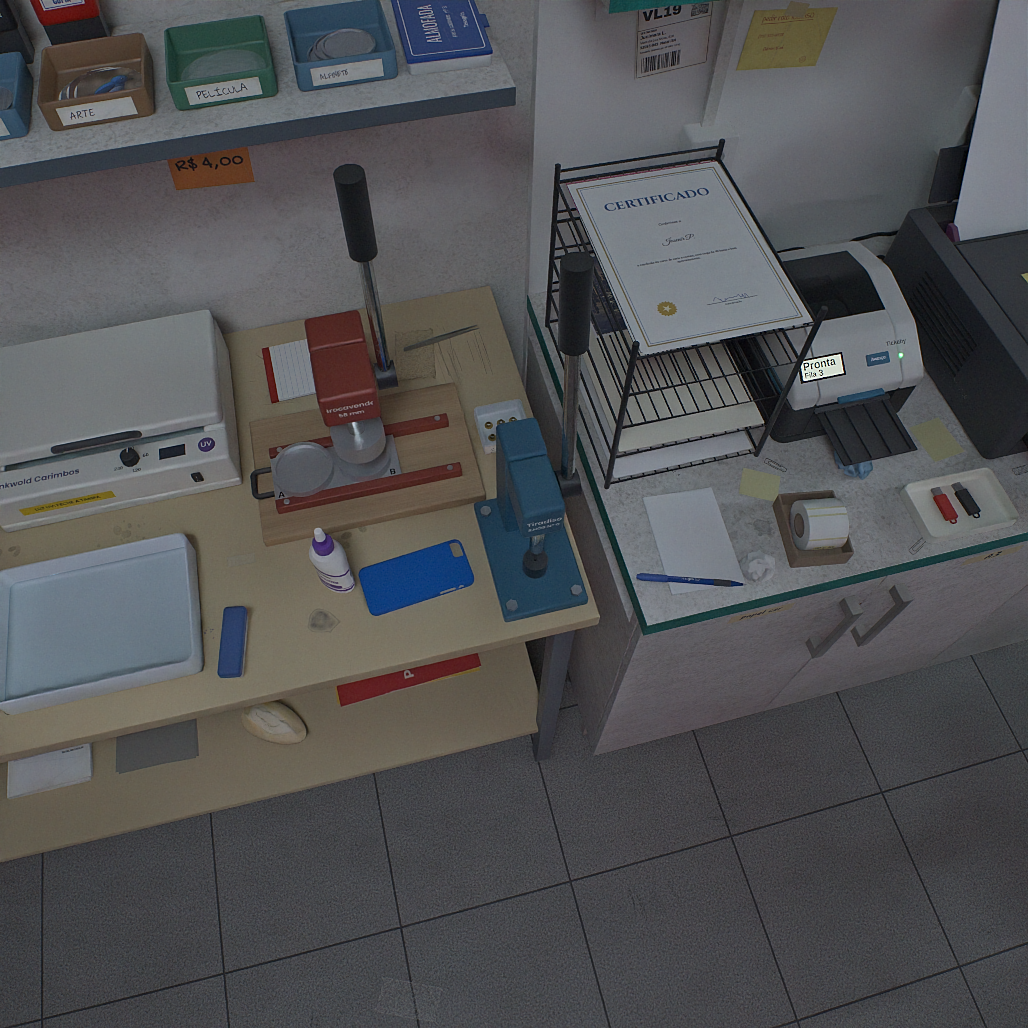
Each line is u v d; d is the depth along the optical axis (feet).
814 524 3.496
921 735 5.829
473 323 4.249
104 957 5.080
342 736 5.087
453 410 3.887
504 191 3.908
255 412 3.954
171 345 3.734
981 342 3.751
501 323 4.250
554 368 4.187
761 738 5.815
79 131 2.549
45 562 3.383
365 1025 4.918
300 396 3.999
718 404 3.752
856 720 5.882
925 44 3.685
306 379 4.035
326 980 5.037
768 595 3.567
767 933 5.187
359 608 3.450
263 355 4.109
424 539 3.616
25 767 4.902
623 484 3.844
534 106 3.495
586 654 5.021
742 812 5.561
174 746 5.034
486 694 5.229
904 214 4.630
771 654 4.533
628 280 3.237
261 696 3.261
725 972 5.076
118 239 3.598
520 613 3.390
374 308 2.962
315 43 2.726
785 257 3.907
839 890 5.315
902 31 3.598
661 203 3.465
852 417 3.767
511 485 3.074
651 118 3.681
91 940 5.127
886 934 5.183
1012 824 5.522
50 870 5.331
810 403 3.689
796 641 4.438
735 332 3.105
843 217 4.531
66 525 3.636
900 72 3.786
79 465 3.503
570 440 2.903
